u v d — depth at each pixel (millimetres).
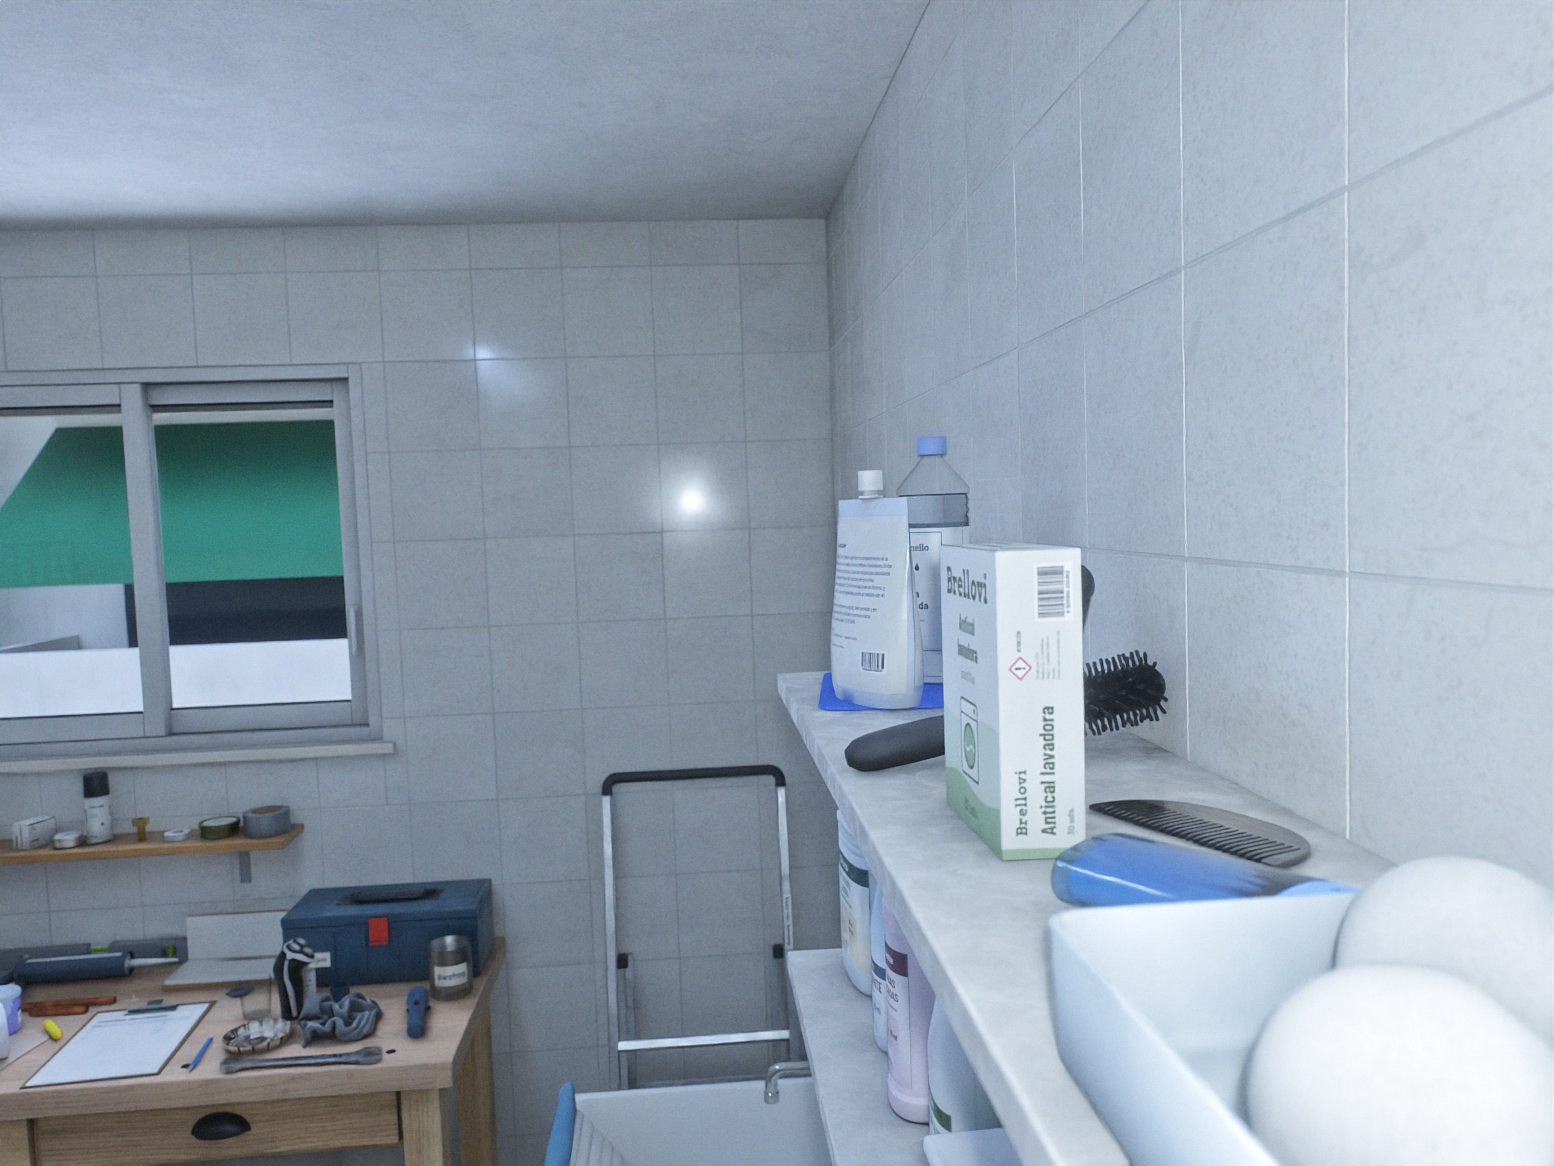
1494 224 499
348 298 2601
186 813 2645
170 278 2569
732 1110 1972
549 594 2677
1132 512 913
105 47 1597
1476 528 518
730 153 2165
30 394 2568
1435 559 547
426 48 1635
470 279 2620
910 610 1043
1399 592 575
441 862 2697
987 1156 720
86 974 2525
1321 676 649
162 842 2543
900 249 1804
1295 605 674
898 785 776
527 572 2670
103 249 2555
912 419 1763
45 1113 2051
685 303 2659
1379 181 579
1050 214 1082
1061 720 602
